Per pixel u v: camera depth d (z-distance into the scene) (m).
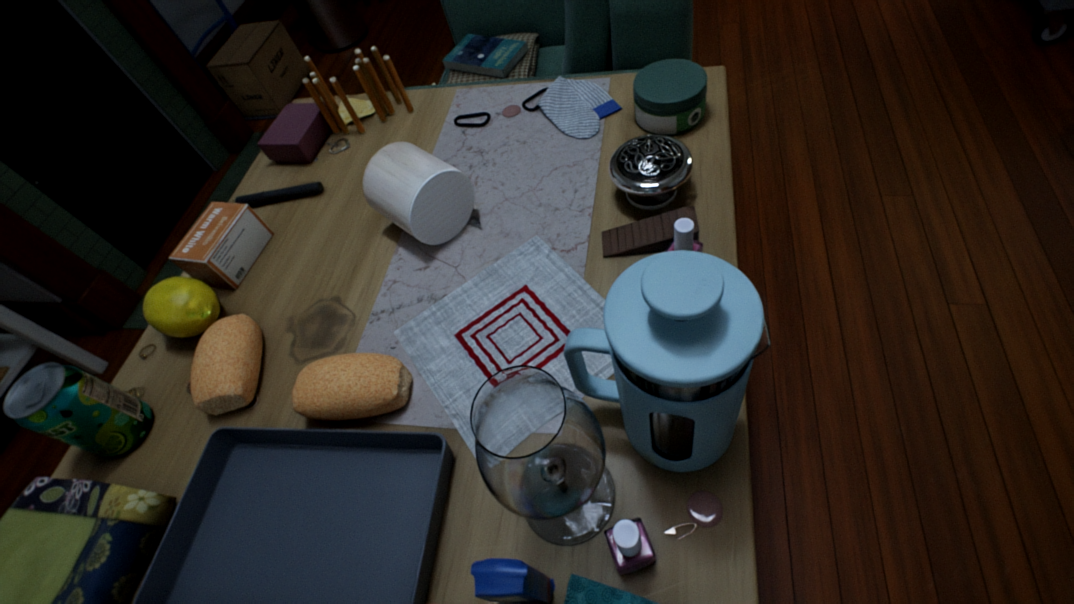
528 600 0.391
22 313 1.706
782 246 1.483
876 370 1.241
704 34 2.119
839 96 1.780
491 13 1.475
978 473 1.085
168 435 0.602
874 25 1.958
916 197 1.495
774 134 1.735
